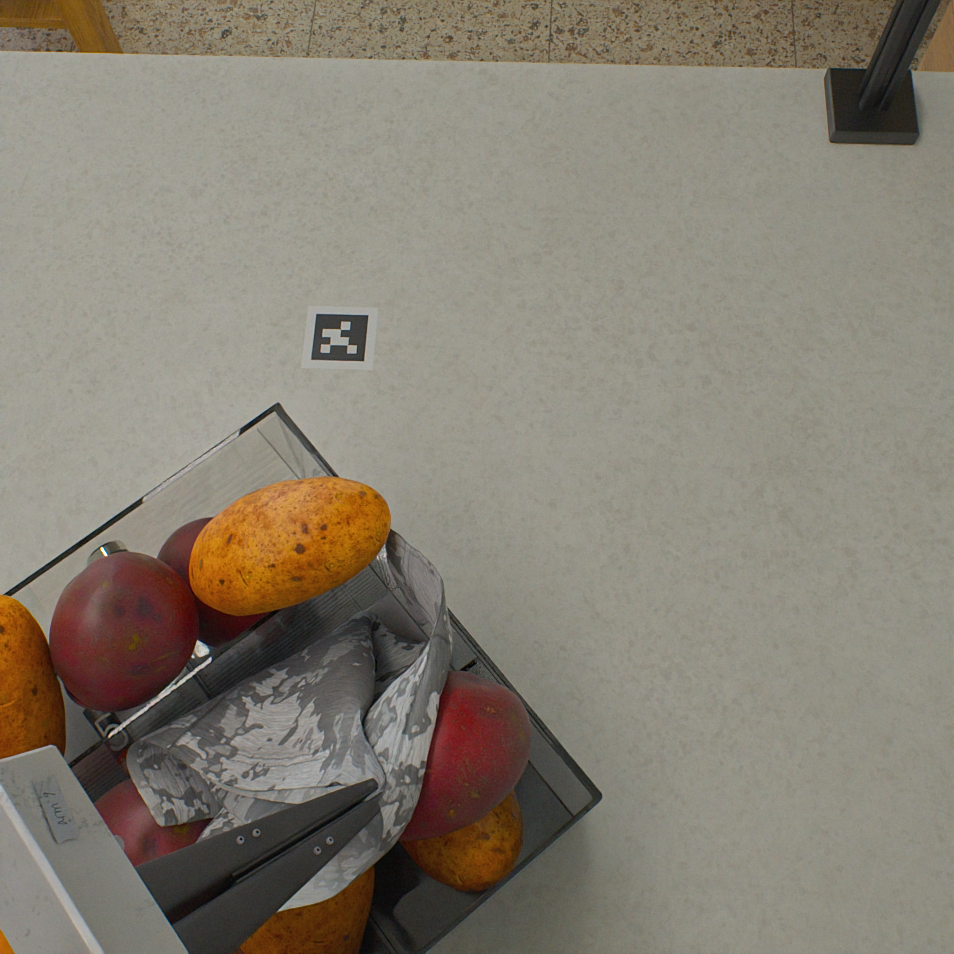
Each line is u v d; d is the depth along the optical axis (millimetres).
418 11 1825
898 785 599
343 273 738
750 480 671
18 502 681
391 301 729
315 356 714
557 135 777
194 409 702
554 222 749
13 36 1831
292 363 713
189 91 803
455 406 697
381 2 1835
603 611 642
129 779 560
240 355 716
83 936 259
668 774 605
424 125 785
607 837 593
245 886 378
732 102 784
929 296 717
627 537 659
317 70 807
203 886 369
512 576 652
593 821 597
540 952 572
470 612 644
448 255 741
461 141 778
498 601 646
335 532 498
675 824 595
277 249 747
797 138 770
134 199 767
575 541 659
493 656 634
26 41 1826
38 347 723
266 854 394
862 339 706
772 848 589
